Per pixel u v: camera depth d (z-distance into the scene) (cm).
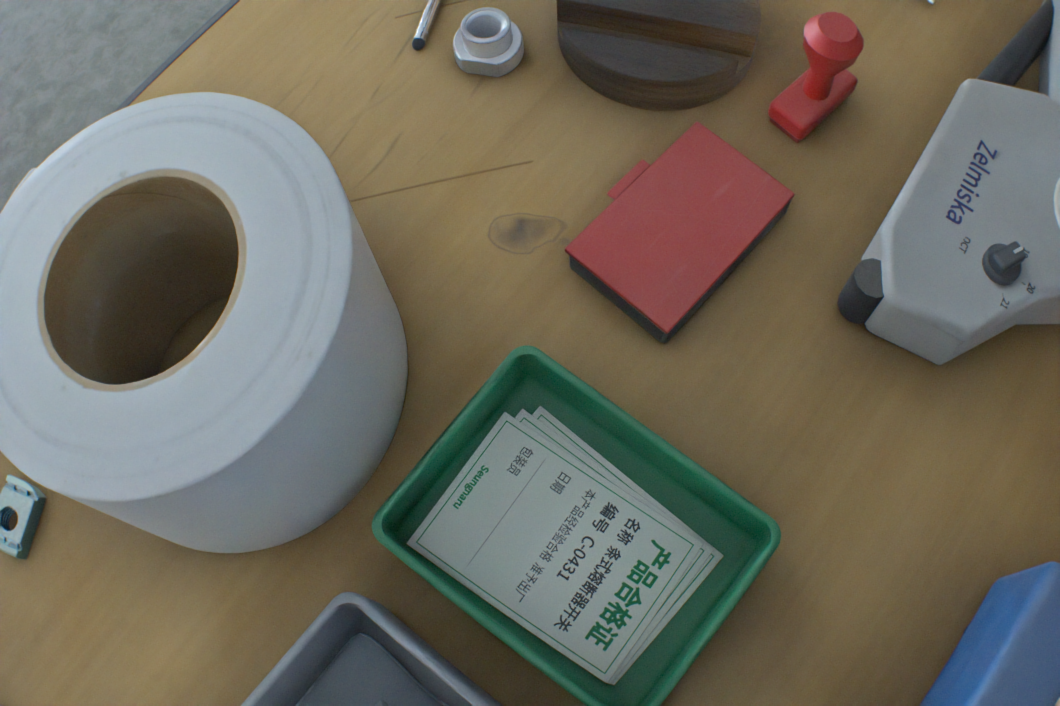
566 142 41.7
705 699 32.8
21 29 147.1
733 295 38.6
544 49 43.7
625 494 35.2
